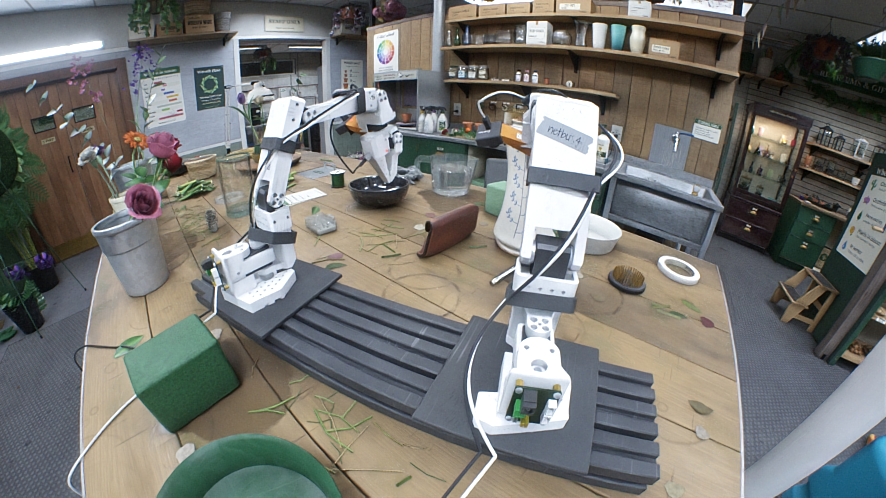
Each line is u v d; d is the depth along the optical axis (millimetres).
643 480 190
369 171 1184
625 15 1405
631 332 408
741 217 2877
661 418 274
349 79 4490
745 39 2220
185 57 2532
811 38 1224
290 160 356
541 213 236
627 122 1873
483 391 276
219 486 198
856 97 1505
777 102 2252
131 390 265
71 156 1941
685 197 1346
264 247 378
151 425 234
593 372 290
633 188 1585
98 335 330
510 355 288
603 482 211
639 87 1706
